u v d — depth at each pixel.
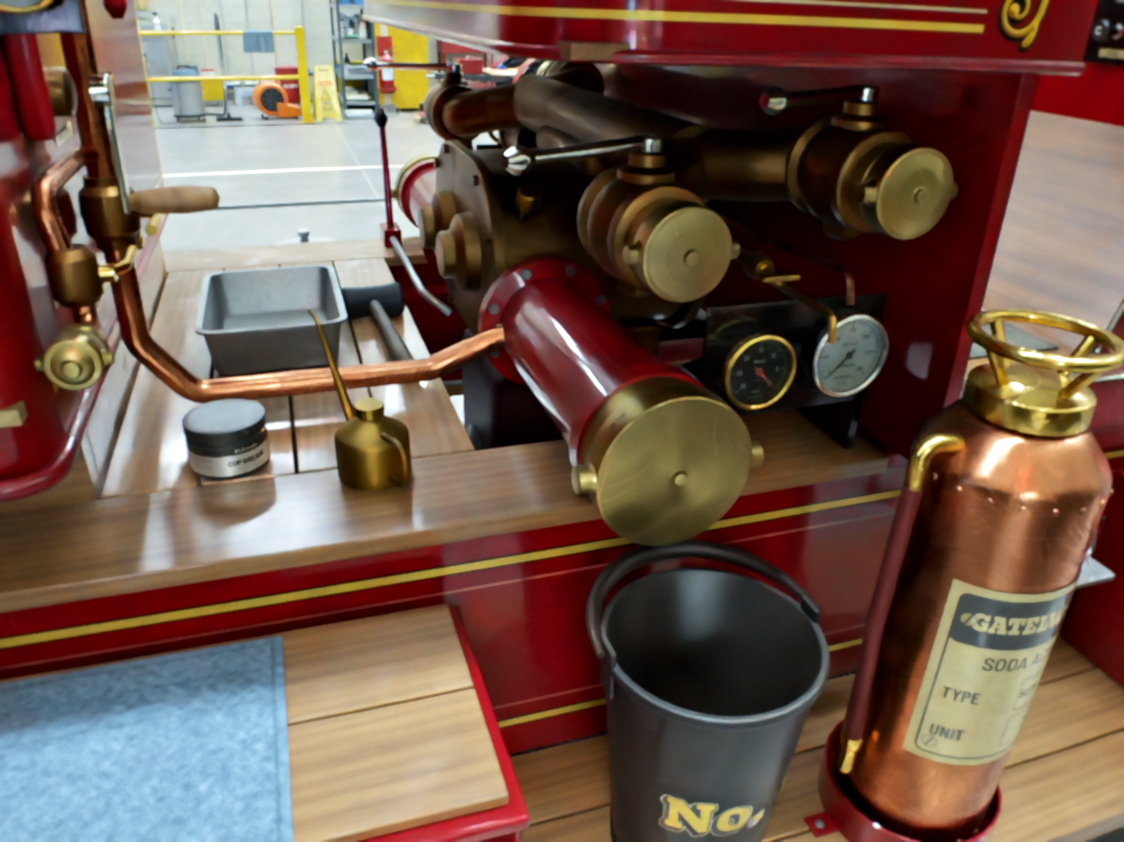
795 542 1.074
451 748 0.714
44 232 0.727
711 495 0.847
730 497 0.861
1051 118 1.448
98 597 0.794
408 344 1.334
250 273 1.413
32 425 0.731
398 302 1.419
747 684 0.957
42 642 0.809
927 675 0.846
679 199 0.832
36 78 0.728
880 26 0.714
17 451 0.722
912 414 1.017
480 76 10.186
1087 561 1.084
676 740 0.769
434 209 1.388
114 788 0.659
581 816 1.003
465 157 1.253
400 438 0.939
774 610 0.906
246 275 1.412
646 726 0.784
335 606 0.898
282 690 0.762
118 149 0.796
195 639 0.862
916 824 0.926
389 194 1.818
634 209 0.829
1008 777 1.065
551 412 0.969
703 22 0.666
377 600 0.911
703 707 0.997
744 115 1.298
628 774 0.846
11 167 0.710
